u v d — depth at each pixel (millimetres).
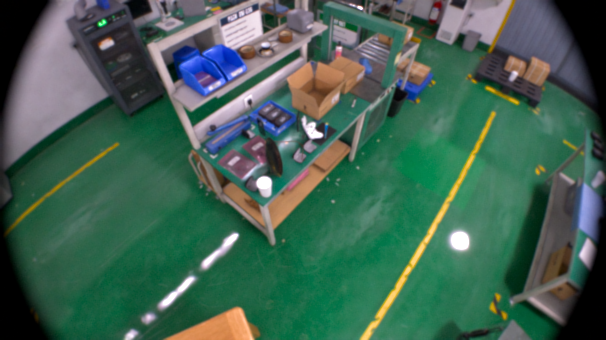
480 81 3773
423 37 4563
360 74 2334
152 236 2375
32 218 2444
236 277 2172
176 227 2432
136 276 2155
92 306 1986
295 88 1959
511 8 3645
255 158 1892
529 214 2486
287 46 1830
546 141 3092
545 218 2259
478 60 4167
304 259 2262
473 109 3416
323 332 1931
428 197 2620
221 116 1945
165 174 2789
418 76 3382
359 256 2276
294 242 2351
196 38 3835
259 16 1711
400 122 3249
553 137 3139
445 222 2457
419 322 1956
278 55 1772
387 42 2812
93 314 1948
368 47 2793
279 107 2154
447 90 3647
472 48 4255
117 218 2477
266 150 1674
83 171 2814
